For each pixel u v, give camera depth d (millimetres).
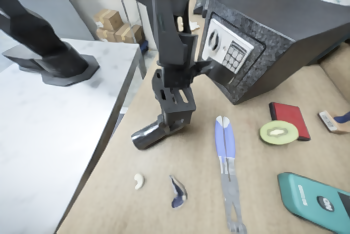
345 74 329
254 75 218
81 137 312
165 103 130
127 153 234
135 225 179
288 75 278
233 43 232
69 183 258
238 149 242
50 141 307
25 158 285
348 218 171
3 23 292
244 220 184
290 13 197
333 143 253
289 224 185
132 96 1446
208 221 182
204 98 315
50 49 375
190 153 236
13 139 310
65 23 1563
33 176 266
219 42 257
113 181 209
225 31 239
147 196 197
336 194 184
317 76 364
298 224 185
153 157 231
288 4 218
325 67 376
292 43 157
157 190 202
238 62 237
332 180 217
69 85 409
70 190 251
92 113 353
